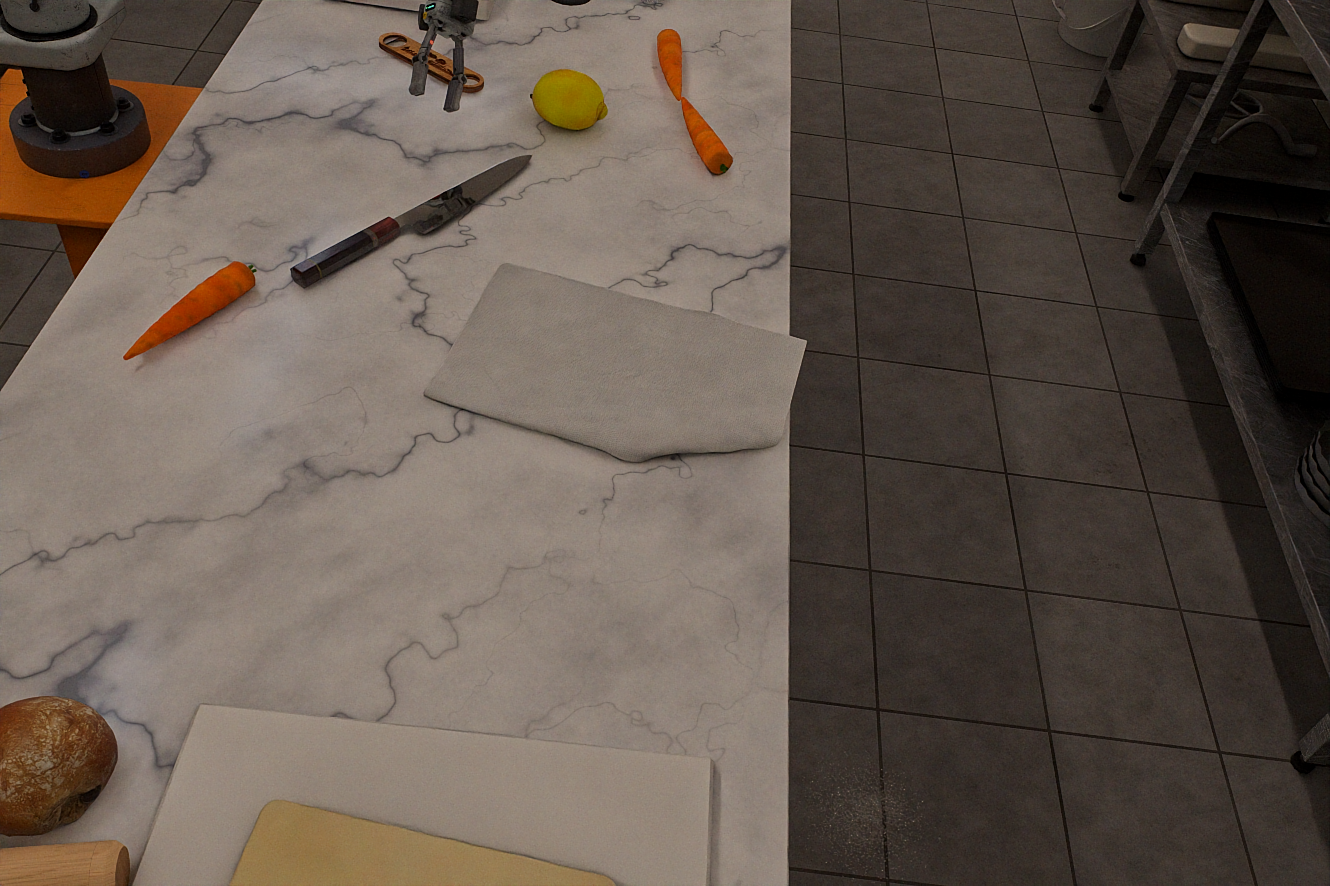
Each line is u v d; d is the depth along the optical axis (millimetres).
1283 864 1904
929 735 1997
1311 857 1918
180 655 943
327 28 1630
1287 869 1899
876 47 3643
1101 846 1891
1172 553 2339
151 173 1366
